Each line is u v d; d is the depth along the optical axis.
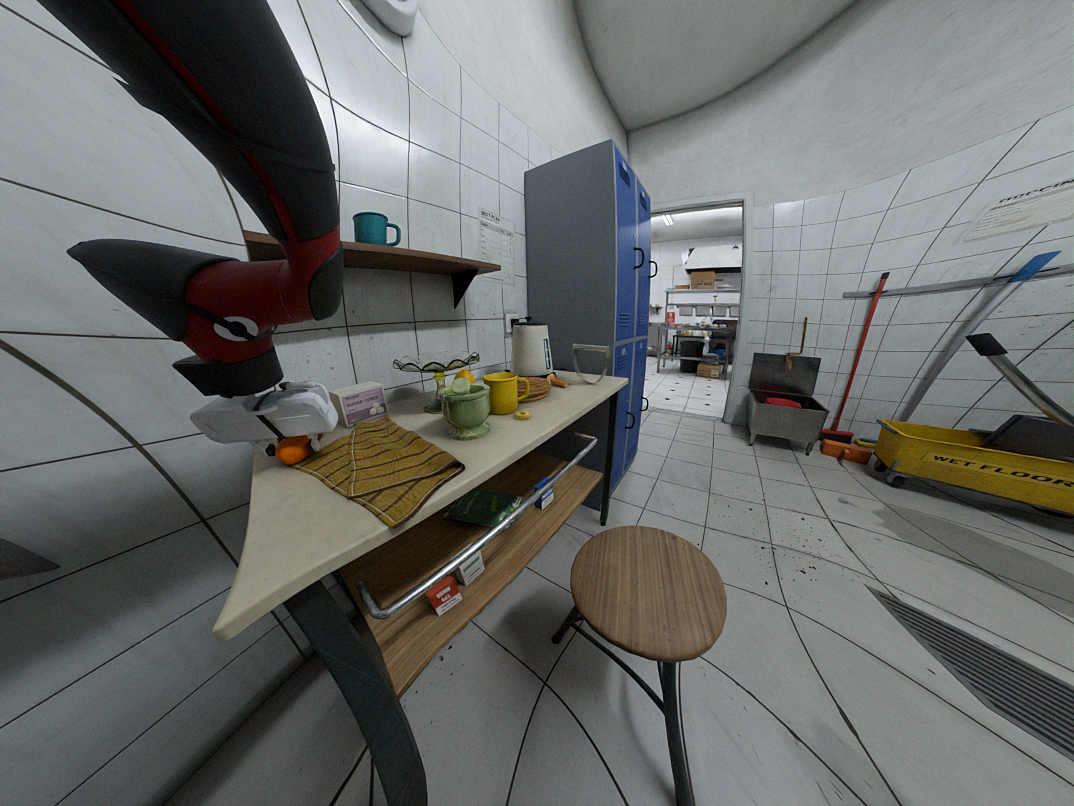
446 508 0.827
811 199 1.371
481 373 0.988
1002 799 0.433
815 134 1.295
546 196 0.962
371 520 0.248
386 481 0.321
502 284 1.010
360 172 0.509
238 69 0.117
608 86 1.445
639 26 1.137
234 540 0.397
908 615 0.601
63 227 0.280
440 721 0.430
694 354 4.136
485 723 0.427
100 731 0.363
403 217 0.638
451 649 0.555
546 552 0.957
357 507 0.267
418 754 0.347
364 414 0.535
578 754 0.399
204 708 0.420
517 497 0.853
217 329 0.199
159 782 0.415
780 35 1.232
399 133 0.554
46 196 0.276
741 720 0.435
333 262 0.231
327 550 0.195
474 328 0.928
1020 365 1.141
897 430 1.030
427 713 0.439
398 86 0.520
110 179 0.293
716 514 1.078
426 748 0.409
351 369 0.602
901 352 1.291
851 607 0.604
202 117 0.121
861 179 1.239
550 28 0.942
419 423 0.537
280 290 0.218
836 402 1.549
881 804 0.404
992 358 0.892
